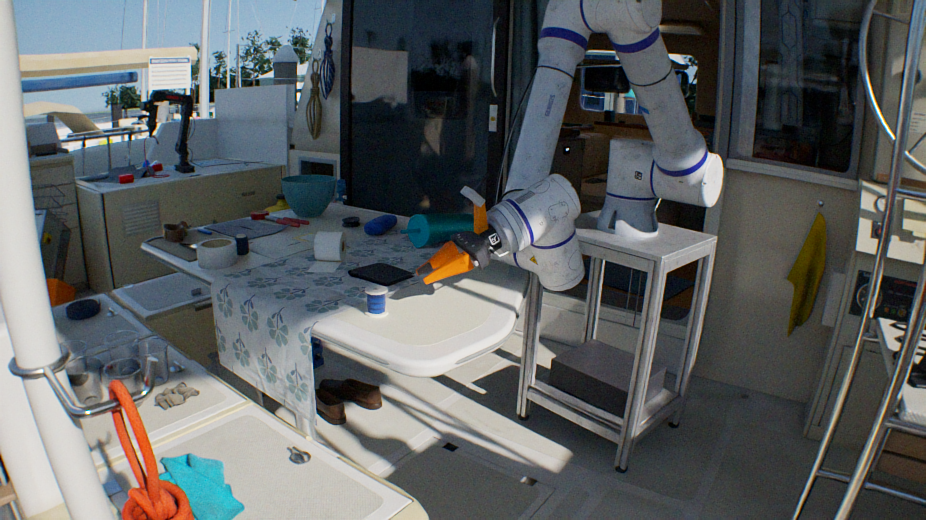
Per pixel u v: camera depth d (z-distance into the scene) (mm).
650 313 1459
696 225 4491
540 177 1177
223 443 986
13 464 667
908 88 717
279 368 1022
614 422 1651
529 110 1183
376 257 1331
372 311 976
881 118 1338
